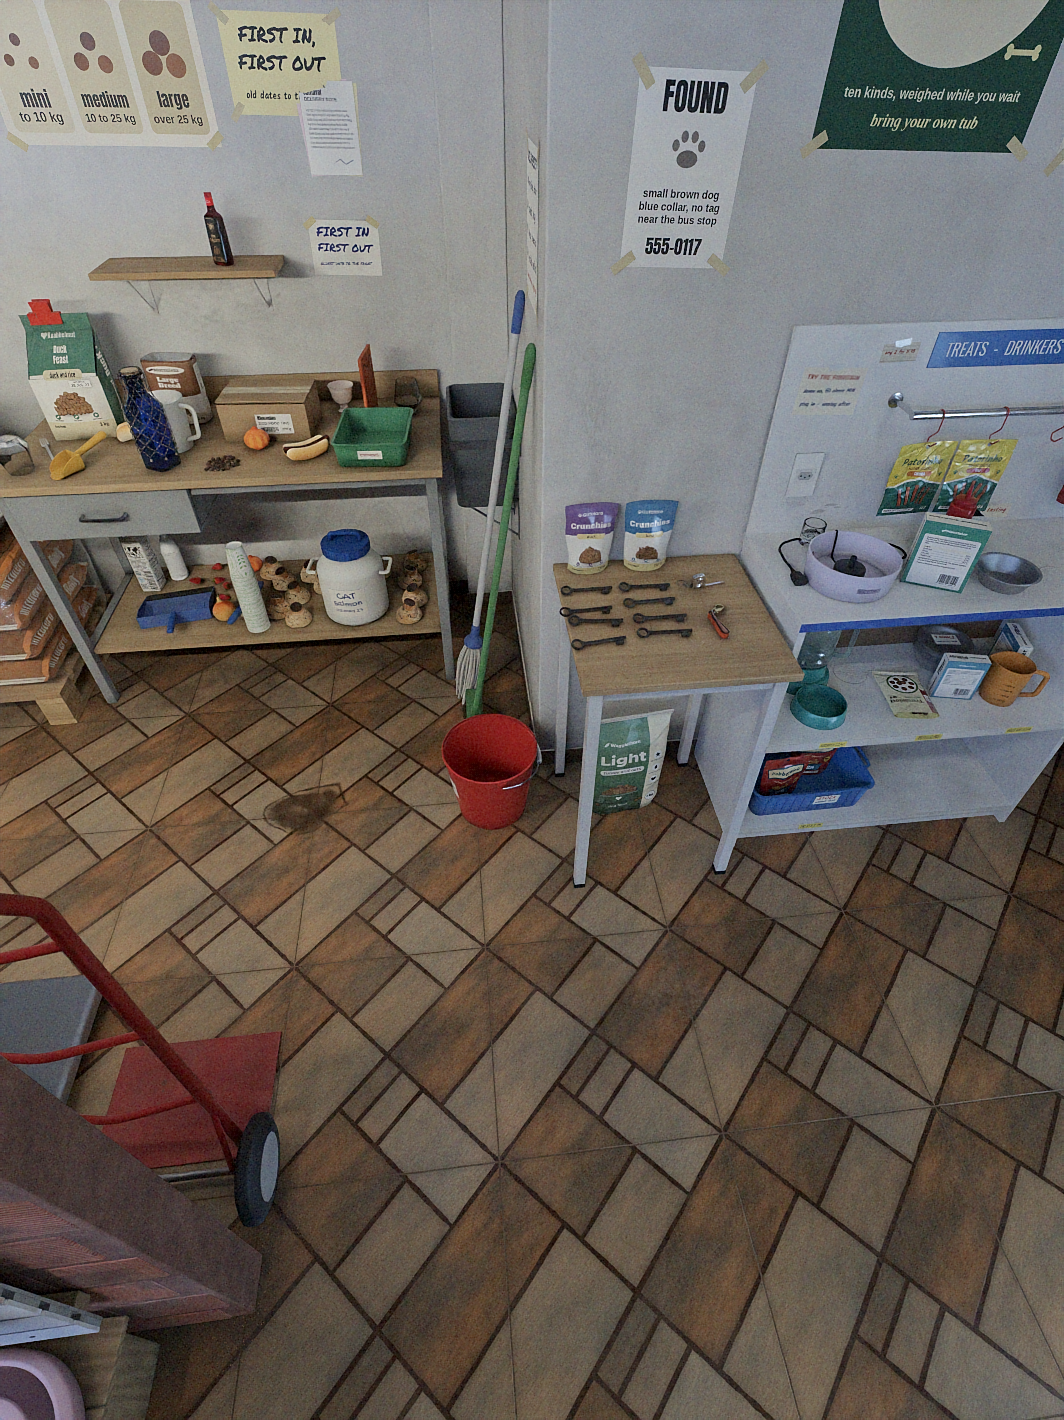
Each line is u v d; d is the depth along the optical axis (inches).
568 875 83.10
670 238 55.33
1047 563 69.92
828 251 57.27
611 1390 51.73
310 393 89.06
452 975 74.26
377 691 105.83
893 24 48.16
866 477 70.65
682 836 87.21
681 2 46.34
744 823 84.41
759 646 64.00
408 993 72.85
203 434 90.60
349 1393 51.53
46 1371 43.28
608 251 55.54
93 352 85.10
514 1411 50.91
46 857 84.43
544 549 73.15
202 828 87.61
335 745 97.85
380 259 89.20
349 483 84.99
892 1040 69.77
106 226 83.92
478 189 82.10
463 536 117.06
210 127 78.89
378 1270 56.63
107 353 93.01
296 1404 51.10
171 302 89.91
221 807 89.98
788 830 87.18
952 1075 67.47
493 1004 72.08
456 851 85.41
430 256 89.64
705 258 56.57
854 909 80.12
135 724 100.53
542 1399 51.37
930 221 56.62
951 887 82.26
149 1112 52.24
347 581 96.62
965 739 94.08
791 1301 55.41
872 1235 58.48
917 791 88.12
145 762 95.37
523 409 68.60
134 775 93.71
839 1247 57.89
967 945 77.06
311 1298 55.36
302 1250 57.52
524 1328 54.16
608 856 85.03
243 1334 53.81
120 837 86.57
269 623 102.14
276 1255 57.28
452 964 75.13
